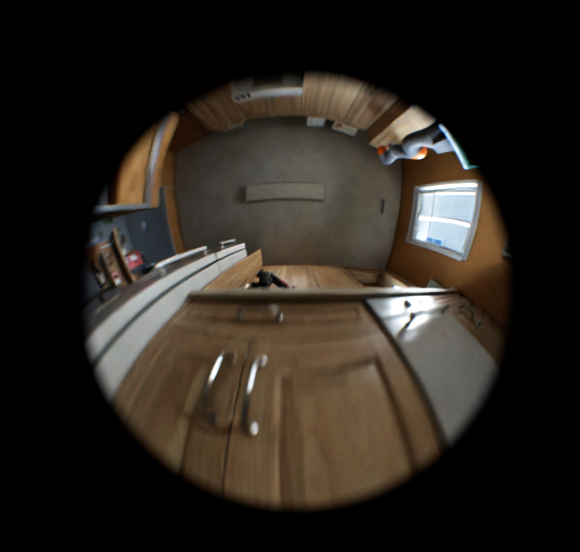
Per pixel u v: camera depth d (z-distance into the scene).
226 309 0.313
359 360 0.177
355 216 1.368
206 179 0.833
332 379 0.155
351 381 0.144
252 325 0.272
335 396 0.124
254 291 0.348
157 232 1.046
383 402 0.095
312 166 0.937
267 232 1.513
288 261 1.808
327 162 0.883
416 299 0.334
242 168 0.870
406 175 0.676
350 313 0.309
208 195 1.010
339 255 1.763
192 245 1.441
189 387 0.099
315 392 0.134
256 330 0.250
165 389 0.068
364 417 0.083
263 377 0.154
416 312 0.189
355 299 0.364
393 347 0.185
